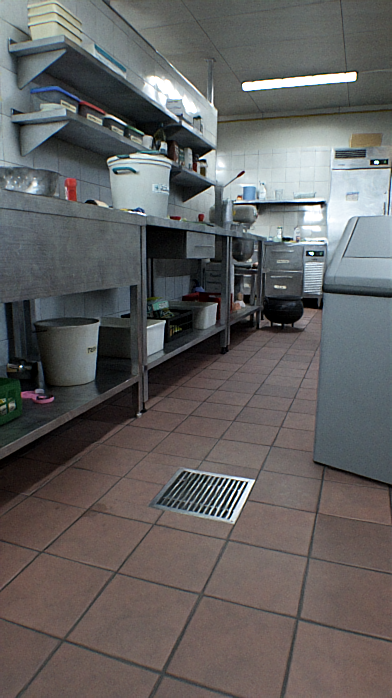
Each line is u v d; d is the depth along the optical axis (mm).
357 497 1365
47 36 1944
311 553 1106
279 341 3795
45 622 881
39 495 1356
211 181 3853
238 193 6740
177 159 3378
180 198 4015
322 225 6442
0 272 1133
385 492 1394
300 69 4839
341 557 1090
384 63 4609
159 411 2102
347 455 1492
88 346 1782
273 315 4338
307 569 1050
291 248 5957
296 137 6328
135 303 1901
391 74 4890
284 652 821
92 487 1410
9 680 751
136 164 2108
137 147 2572
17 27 2012
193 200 4322
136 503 1322
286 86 5359
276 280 6100
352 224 1511
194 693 738
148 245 2427
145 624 882
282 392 2404
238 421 1985
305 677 769
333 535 1178
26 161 2156
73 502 1322
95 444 1726
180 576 1021
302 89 5445
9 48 1967
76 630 864
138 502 1328
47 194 1548
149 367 2084
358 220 1508
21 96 2082
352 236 1482
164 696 731
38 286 1275
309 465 1575
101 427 1894
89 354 1796
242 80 5194
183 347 2480
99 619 892
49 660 795
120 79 2335
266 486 1429
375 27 3860
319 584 998
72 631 861
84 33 2491
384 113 5913
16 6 1992
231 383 2558
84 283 1491
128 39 2948
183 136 3476
